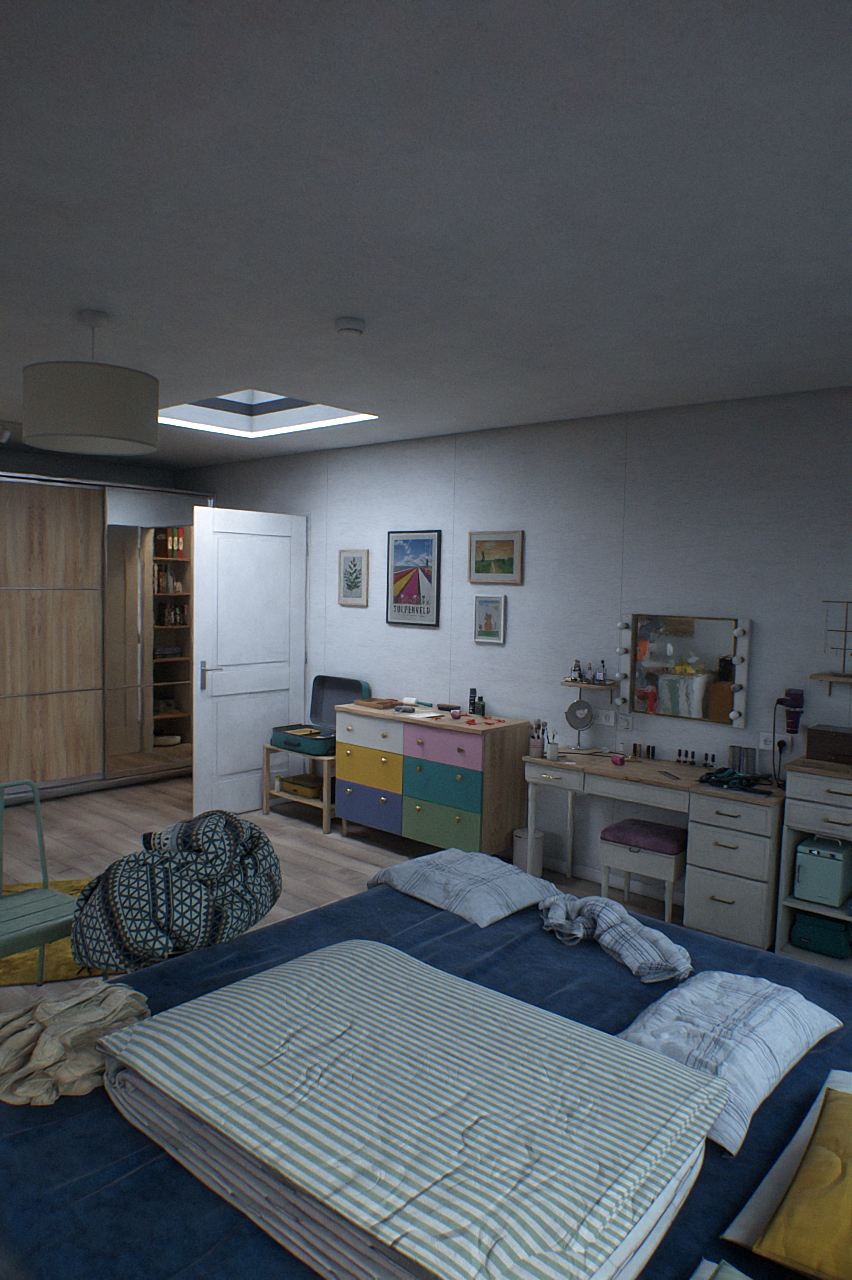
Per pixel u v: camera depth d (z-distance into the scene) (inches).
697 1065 67.25
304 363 144.09
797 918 145.45
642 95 61.80
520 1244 44.05
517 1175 49.14
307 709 250.11
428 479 215.93
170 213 84.38
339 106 64.41
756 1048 69.05
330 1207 46.05
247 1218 54.25
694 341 125.28
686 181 75.18
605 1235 45.02
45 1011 71.40
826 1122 54.67
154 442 118.72
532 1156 50.91
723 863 148.32
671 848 157.40
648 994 87.40
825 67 57.20
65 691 245.03
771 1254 46.19
